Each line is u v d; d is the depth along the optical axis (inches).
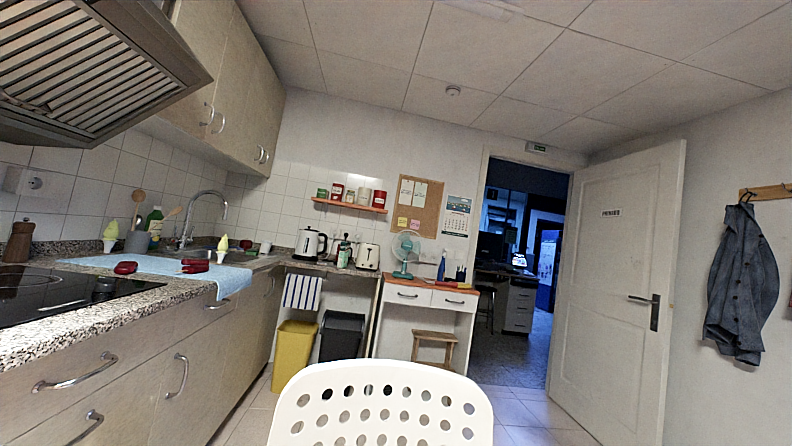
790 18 40.81
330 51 66.14
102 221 45.79
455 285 76.84
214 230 80.48
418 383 26.13
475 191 94.08
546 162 98.44
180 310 34.28
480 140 95.40
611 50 52.10
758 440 50.06
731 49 47.66
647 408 62.50
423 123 92.52
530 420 77.89
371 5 50.81
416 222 89.81
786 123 53.49
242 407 64.28
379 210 80.85
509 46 55.27
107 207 46.23
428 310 88.60
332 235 84.03
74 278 29.92
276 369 71.21
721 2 40.15
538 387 98.89
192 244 70.48
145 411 31.12
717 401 56.31
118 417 27.33
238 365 56.98
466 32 53.50
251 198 82.54
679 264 67.19
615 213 79.60
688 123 70.66
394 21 53.69
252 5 55.57
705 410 57.88
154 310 27.51
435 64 64.58
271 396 69.91
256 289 59.70
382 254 87.96
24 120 27.13
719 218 61.11
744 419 52.20
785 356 48.67
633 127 77.89
